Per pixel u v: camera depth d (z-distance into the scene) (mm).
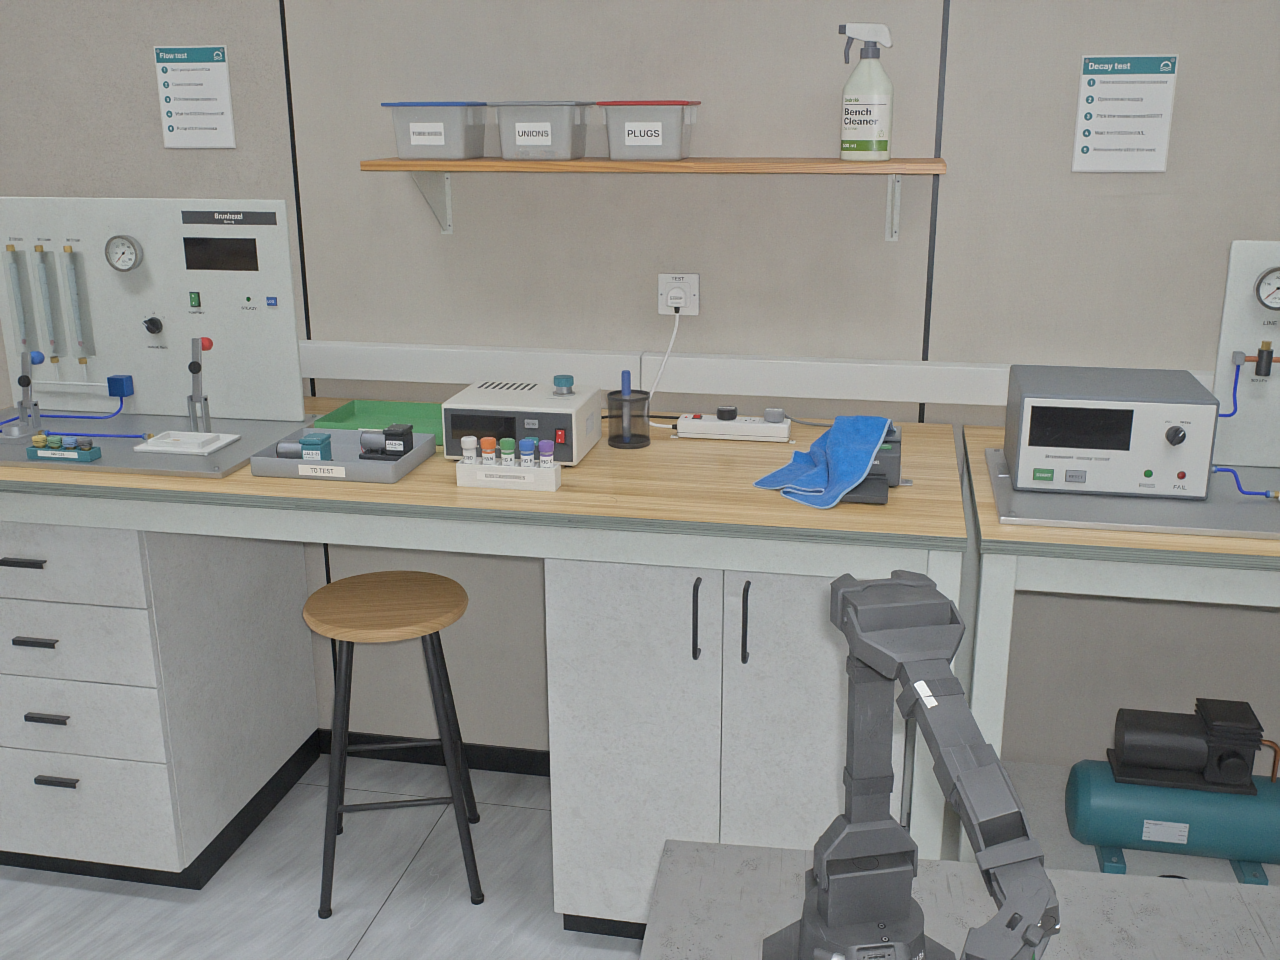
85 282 2567
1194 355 2435
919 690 1075
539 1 2495
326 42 2604
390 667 2998
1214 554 1829
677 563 2015
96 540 2301
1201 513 1958
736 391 2582
